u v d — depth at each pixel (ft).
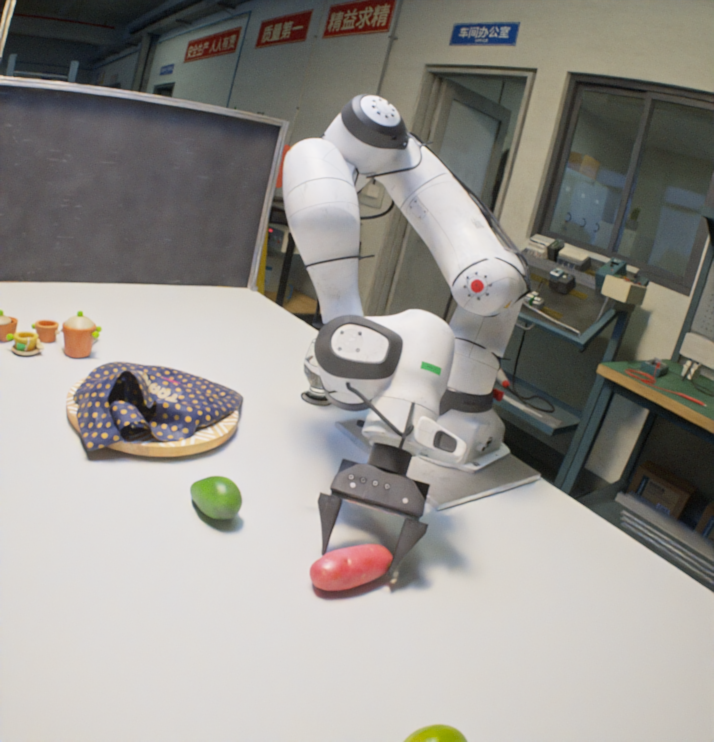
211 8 19.105
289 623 1.886
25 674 1.333
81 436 2.684
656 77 7.286
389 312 13.281
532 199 9.469
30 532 1.928
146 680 1.479
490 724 1.583
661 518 6.859
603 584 2.453
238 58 17.769
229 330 4.806
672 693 1.765
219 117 5.297
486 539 2.671
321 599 2.045
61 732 1.197
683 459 7.492
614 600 2.339
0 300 4.214
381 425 2.232
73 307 4.465
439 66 11.179
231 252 6.070
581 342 6.719
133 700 1.392
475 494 2.999
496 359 3.097
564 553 2.666
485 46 9.911
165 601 1.828
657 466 7.569
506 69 9.848
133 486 2.423
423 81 11.321
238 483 2.673
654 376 6.211
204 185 5.535
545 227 9.593
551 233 9.504
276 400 3.683
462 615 2.107
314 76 14.505
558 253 7.960
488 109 12.610
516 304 3.116
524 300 7.450
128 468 2.544
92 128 4.607
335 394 2.561
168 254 5.632
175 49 23.459
